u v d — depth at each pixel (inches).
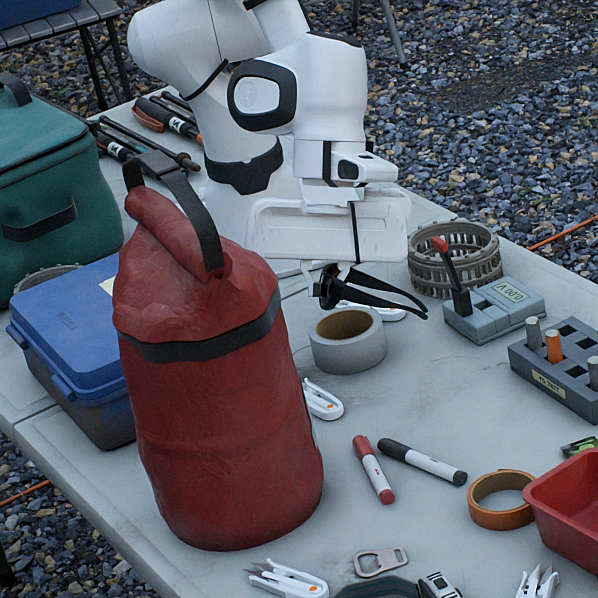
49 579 129.80
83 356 87.38
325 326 92.72
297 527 79.97
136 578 127.85
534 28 208.34
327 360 90.71
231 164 102.33
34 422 92.58
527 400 85.51
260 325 74.51
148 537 81.54
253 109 83.70
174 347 74.04
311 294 84.35
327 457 84.48
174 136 123.15
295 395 78.13
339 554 77.62
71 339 89.18
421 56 207.37
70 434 90.82
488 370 88.57
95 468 87.53
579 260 156.74
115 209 106.56
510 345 87.55
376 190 84.16
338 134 82.31
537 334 86.52
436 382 88.51
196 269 71.85
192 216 71.30
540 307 91.66
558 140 179.11
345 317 93.02
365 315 92.40
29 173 102.15
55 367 89.20
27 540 135.00
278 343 76.54
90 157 104.33
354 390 89.32
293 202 83.08
